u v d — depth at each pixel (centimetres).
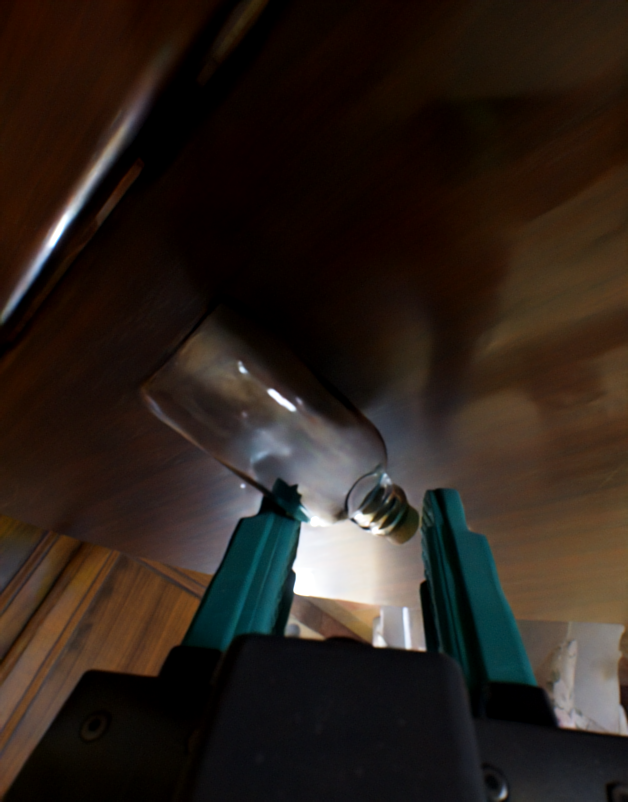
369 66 8.1
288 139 9.3
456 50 7.7
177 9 8.2
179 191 10.6
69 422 18.6
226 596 10.0
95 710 6.9
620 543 16.2
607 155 8.3
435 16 7.5
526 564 18.6
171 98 9.9
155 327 13.8
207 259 11.7
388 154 9.1
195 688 7.1
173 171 10.3
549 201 9.0
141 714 6.8
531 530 16.9
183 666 8.3
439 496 13.7
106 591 91.5
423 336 11.9
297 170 9.7
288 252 11.1
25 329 15.8
